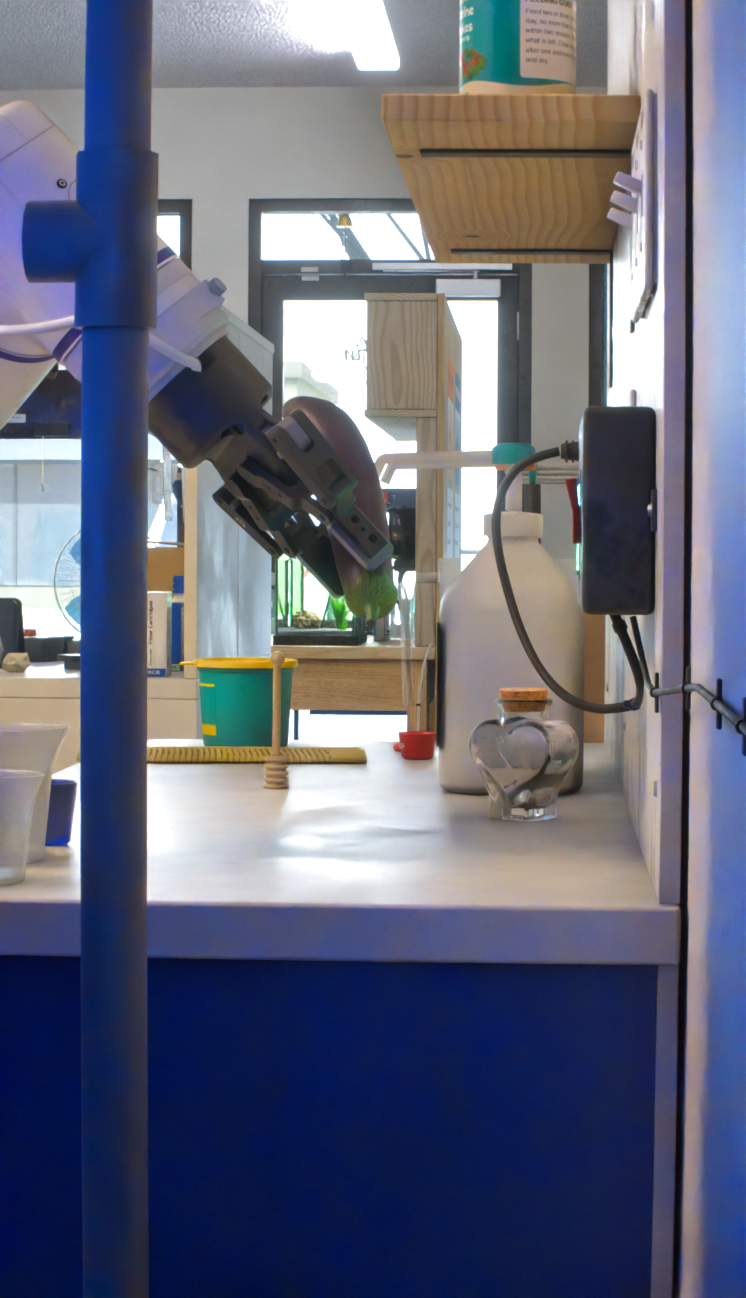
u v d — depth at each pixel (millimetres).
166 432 1711
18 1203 1543
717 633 1277
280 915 1515
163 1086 1535
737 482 1148
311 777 2366
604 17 8443
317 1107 1531
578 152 1982
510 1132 1525
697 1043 1398
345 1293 1535
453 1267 1530
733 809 1158
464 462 2393
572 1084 1522
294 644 6990
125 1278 1374
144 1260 1383
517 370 9832
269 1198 1534
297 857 1741
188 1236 1538
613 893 1563
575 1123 1523
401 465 2396
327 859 1730
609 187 2188
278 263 9835
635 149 1749
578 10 8338
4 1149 1542
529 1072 1523
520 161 2048
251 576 4998
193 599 4215
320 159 9797
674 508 1504
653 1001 1517
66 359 1710
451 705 2206
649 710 1670
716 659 1283
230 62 9292
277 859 1728
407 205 9799
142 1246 1381
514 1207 1527
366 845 1815
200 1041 1532
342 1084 1529
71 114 9839
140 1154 1377
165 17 8489
